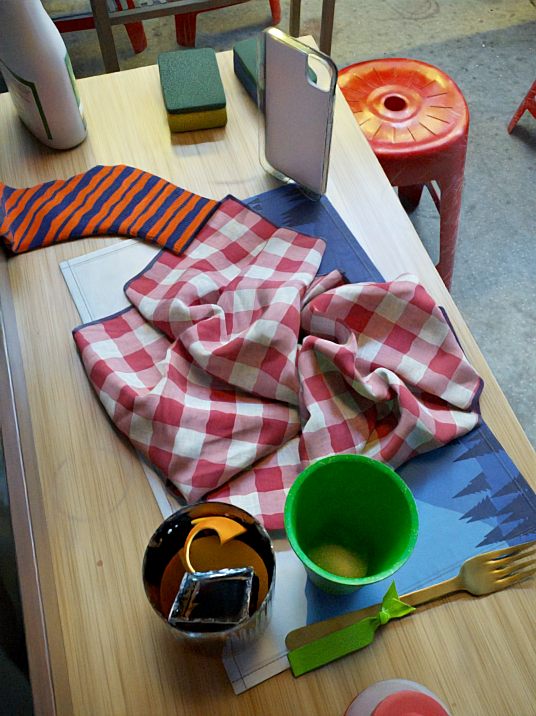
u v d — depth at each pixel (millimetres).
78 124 748
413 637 513
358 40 2232
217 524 467
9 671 1299
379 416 599
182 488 550
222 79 826
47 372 626
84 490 570
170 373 586
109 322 645
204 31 2254
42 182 742
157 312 634
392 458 550
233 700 492
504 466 578
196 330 601
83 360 618
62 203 713
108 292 667
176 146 770
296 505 467
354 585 427
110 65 1733
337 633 508
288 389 573
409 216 1861
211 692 495
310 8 2315
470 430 588
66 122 736
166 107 756
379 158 1336
